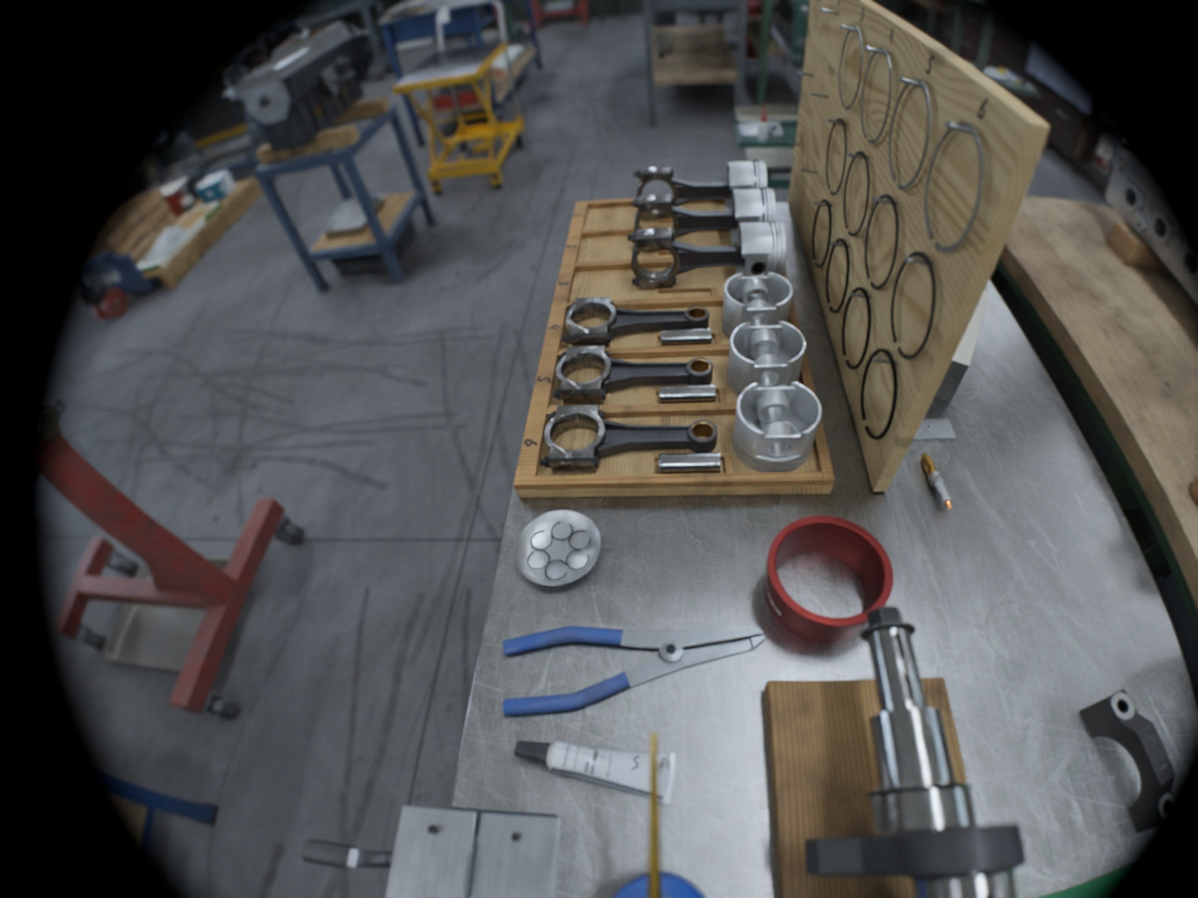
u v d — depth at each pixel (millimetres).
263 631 1440
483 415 1870
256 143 3530
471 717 452
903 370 468
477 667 477
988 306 727
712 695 450
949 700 411
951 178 356
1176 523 479
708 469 553
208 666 1210
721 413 612
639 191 842
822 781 385
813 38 670
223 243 2964
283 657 1391
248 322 2378
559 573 524
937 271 392
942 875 226
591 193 2805
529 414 622
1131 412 559
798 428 578
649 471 574
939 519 532
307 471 1781
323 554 1579
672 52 3610
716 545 533
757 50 3110
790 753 399
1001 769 395
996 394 626
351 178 2010
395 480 1727
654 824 255
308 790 1188
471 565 1522
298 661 1383
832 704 417
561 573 524
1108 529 509
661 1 2773
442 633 1408
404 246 2583
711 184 836
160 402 2098
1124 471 590
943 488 537
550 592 516
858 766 389
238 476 1796
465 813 353
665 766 415
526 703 443
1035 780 386
